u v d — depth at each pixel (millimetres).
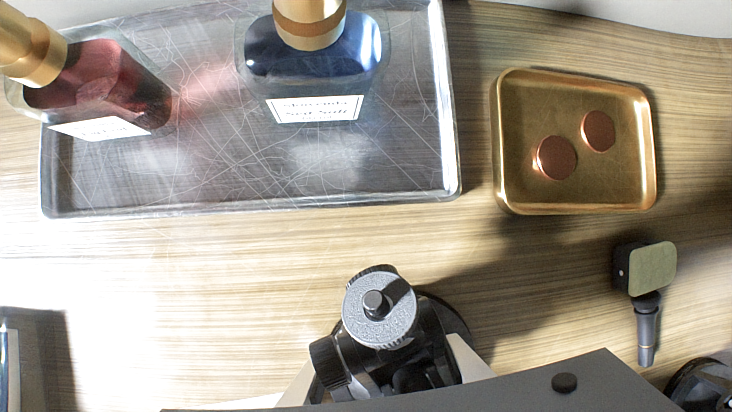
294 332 164
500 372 172
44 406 150
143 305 158
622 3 163
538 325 174
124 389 155
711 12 164
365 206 155
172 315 159
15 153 152
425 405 77
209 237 162
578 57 181
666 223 184
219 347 160
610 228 179
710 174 189
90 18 149
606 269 179
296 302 164
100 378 154
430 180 167
